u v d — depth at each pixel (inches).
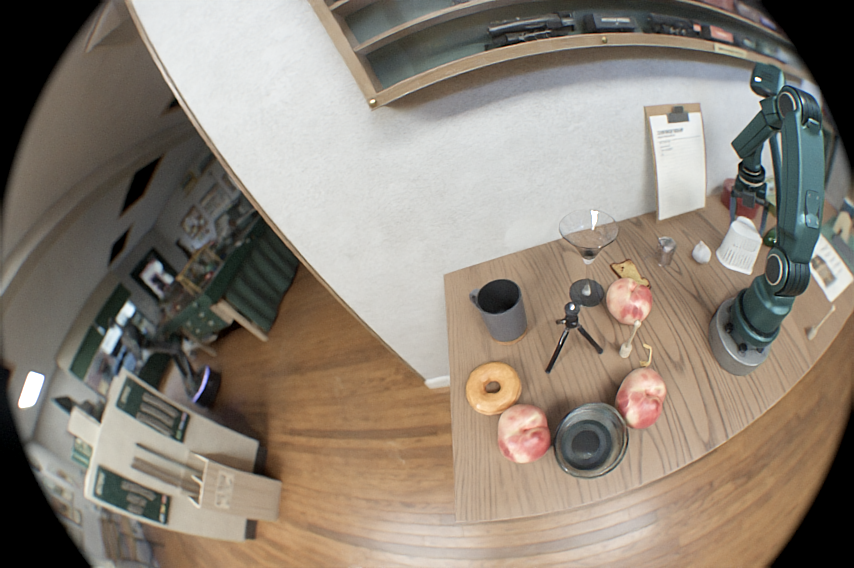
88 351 73.00
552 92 15.04
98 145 23.59
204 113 13.82
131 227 103.44
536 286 22.36
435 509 34.92
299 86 14.37
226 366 95.75
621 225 22.23
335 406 58.66
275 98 14.70
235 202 147.79
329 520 37.99
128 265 136.65
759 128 4.09
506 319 17.22
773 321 5.64
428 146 19.06
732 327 9.37
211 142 15.98
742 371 8.17
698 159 14.89
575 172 20.06
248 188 20.37
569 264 22.26
